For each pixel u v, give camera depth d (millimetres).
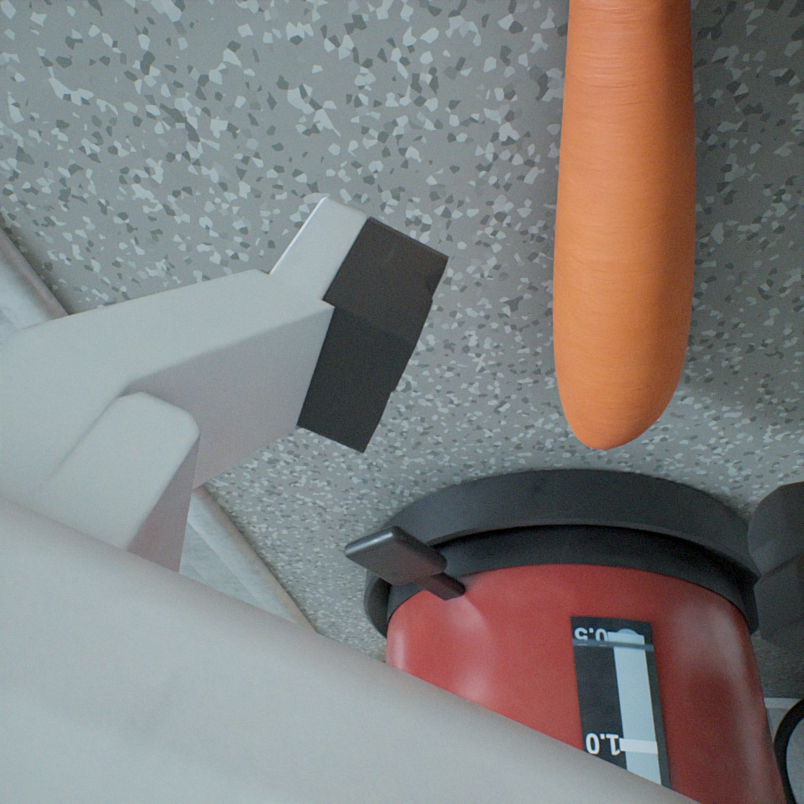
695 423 211
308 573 324
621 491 228
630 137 112
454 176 149
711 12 119
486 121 138
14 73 138
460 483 250
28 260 178
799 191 146
